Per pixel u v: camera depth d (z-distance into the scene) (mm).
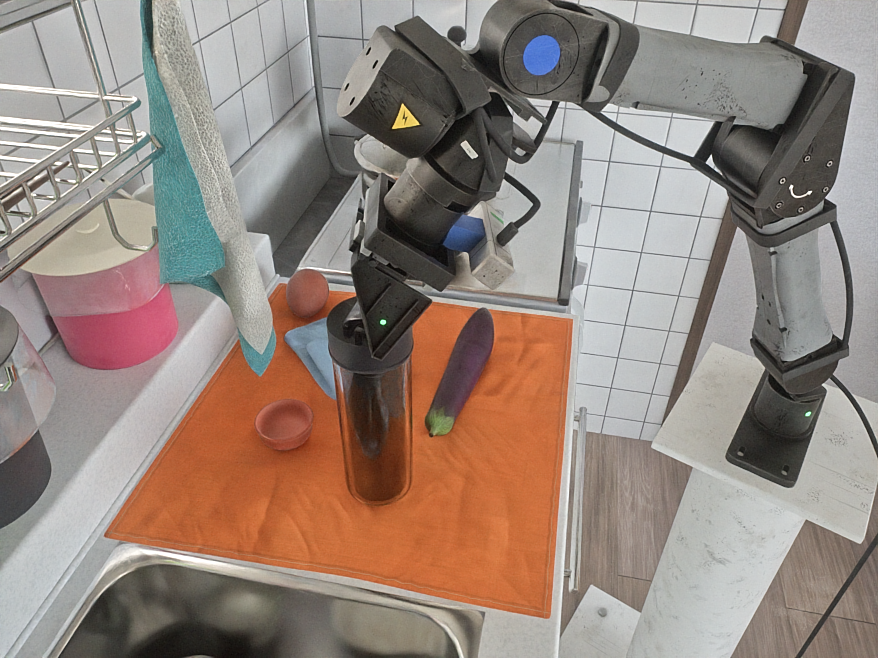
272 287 1022
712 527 876
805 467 775
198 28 1018
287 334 911
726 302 1619
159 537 677
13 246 699
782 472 768
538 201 525
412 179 508
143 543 672
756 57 502
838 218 1447
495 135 470
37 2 720
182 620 709
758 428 808
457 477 743
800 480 760
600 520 1716
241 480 735
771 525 829
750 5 1244
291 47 1354
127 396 730
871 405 856
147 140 491
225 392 841
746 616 967
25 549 587
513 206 1211
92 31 799
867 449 798
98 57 815
